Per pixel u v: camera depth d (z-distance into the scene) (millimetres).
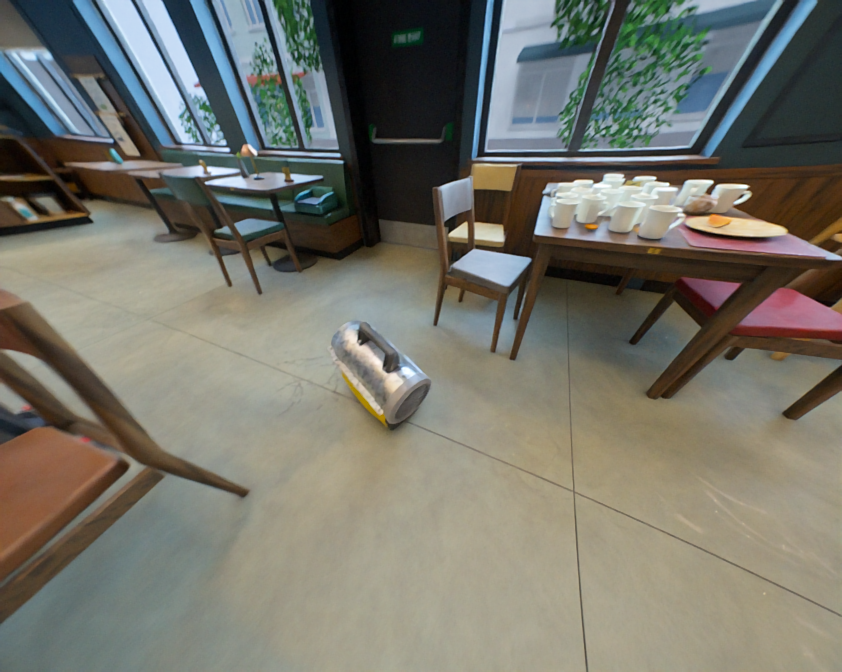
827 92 1323
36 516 561
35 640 752
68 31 2913
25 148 3169
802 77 1321
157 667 696
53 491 594
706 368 1415
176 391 1355
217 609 757
